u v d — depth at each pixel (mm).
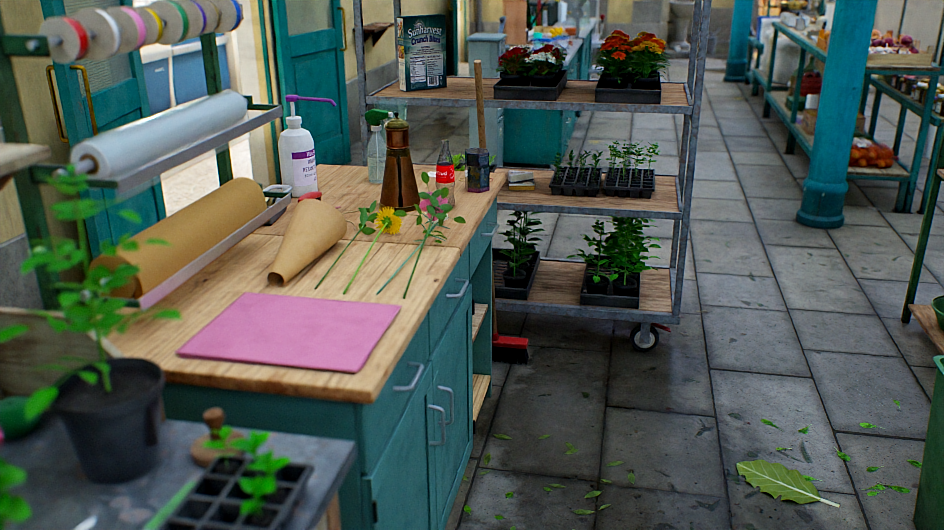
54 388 1143
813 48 5722
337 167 2898
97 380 1309
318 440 1381
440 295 2065
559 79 3481
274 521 1120
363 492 1579
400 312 1762
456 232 2243
